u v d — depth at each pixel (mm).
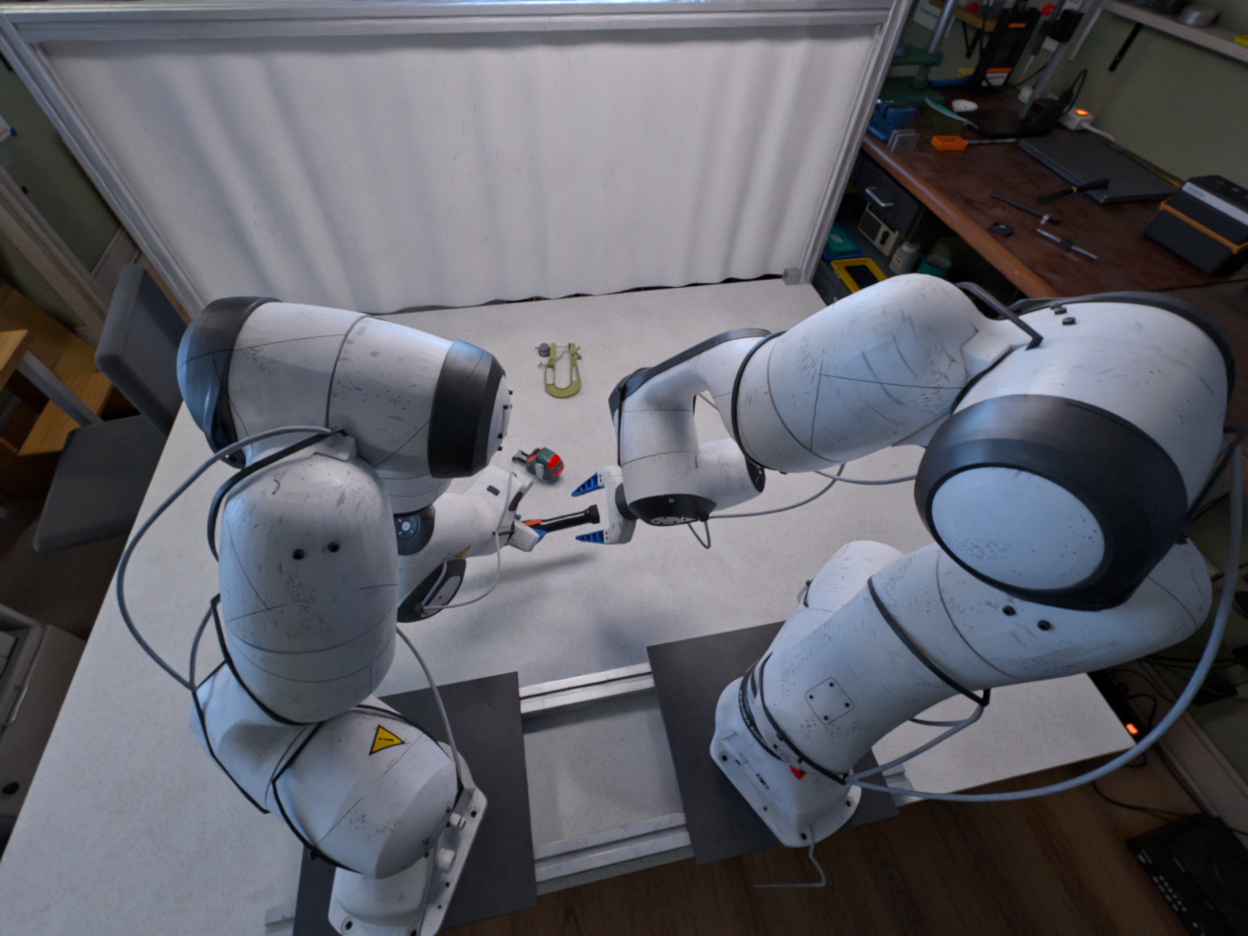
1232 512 270
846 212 2794
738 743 747
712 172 1353
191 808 772
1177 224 1132
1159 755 1646
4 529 2003
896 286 326
